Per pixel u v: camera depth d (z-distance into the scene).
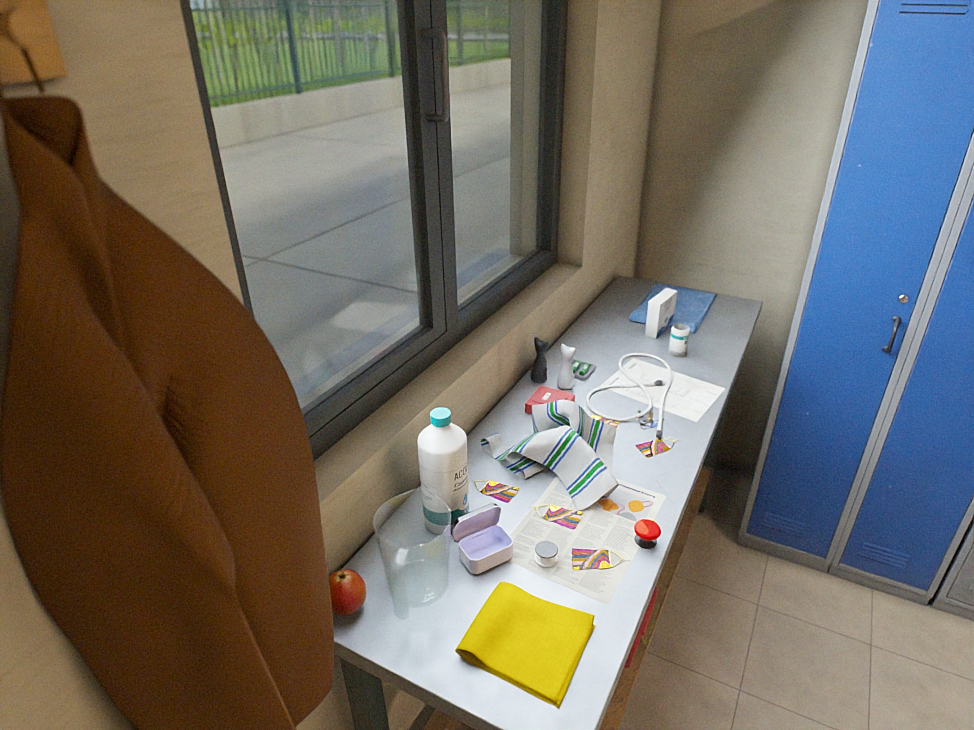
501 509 1.195
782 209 2.090
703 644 1.890
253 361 0.660
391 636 0.956
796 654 1.854
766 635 1.913
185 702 0.668
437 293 1.325
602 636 0.953
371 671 0.933
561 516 1.174
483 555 1.095
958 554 1.861
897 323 1.638
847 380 1.791
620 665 0.911
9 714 0.614
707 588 2.072
